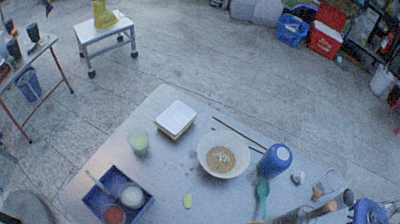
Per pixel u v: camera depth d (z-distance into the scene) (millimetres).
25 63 811
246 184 587
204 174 595
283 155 545
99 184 335
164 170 588
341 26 1977
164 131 628
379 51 2129
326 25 2099
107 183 531
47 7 870
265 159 566
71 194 488
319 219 518
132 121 679
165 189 552
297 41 2074
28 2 2839
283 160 533
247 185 585
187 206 515
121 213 438
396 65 1770
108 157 586
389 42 1733
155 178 569
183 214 513
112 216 427
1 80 715
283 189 584
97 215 451
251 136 697
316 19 2122
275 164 534
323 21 2080
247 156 582
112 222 418
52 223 758
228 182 586
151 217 495
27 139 1012
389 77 1633
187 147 645
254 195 566
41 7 2515
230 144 631
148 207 512
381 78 1754
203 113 735
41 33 1007
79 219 448
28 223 656
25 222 651
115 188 526
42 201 815
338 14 1913
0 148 790
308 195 573
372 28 1980
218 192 564
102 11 1271
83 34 1290
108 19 1354
